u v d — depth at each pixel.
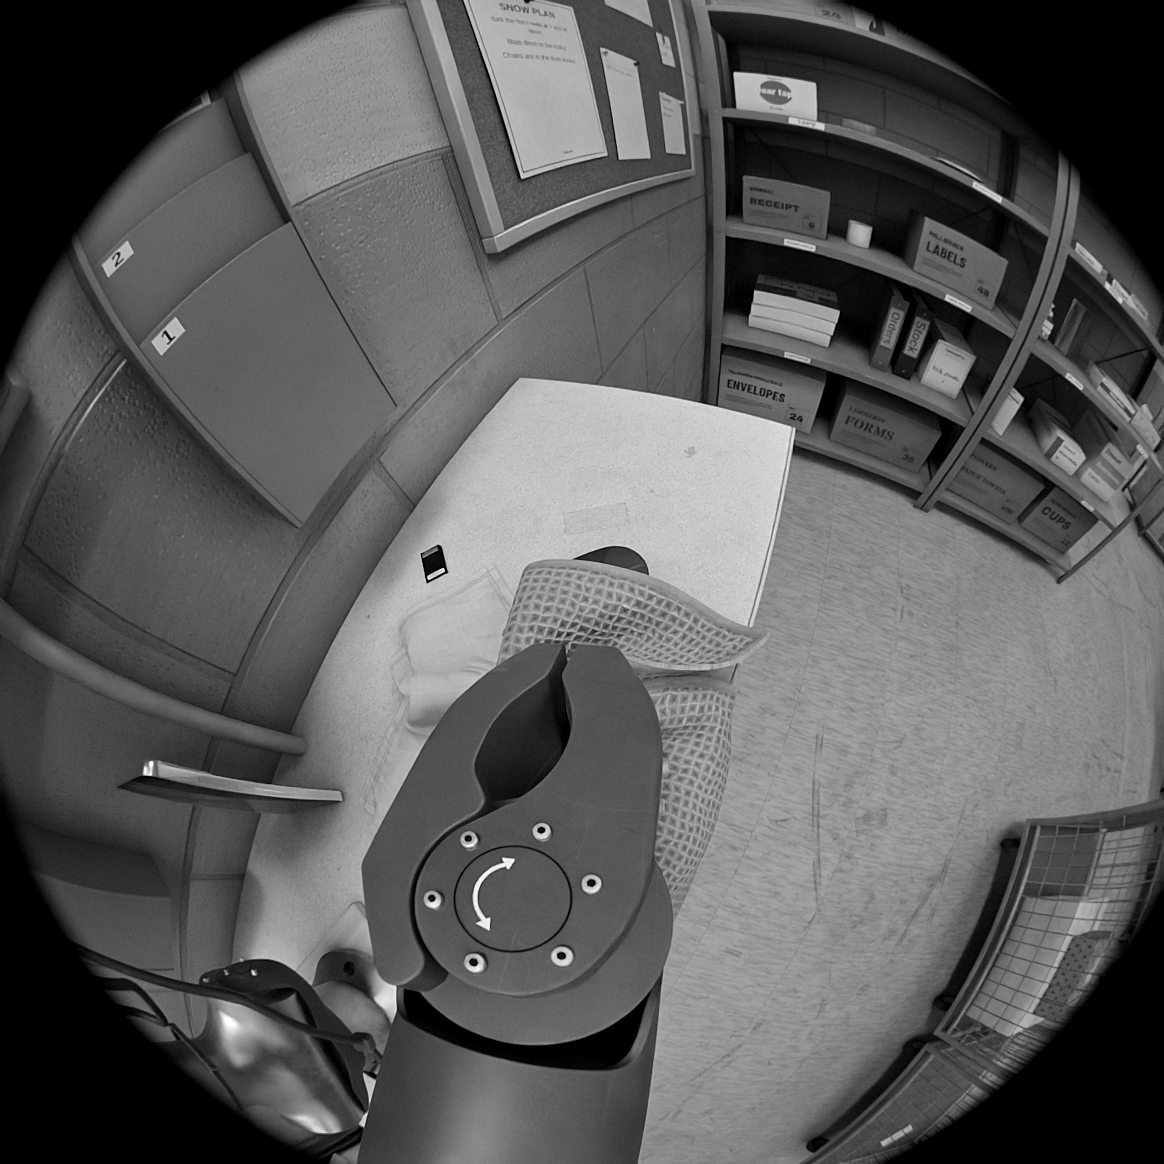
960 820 0.757
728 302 1.338
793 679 1.088
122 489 0.088
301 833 0.208
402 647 0.267
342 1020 0.090
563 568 0.232
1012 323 0.515
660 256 0.599
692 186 0.589
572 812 0.078
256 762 0.214
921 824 0.798
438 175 0.171
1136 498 0.840
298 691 0.252
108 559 0.088
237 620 0.189
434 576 0.288
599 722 0.102
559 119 0.201
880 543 1.234
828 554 1.248
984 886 0.602
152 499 0.110
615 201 0.388
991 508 1.065
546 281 0.360
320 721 0.248
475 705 0.110
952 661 0.997
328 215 0.126
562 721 0.148
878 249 0.700
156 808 0.115
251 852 0.199
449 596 0.277
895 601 1.131
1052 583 0.993
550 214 0.285
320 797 0.194
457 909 0.056
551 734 0.137
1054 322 0.465
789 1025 0.569
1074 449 0.603
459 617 0.264
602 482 0.307
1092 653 0.787
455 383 0.315
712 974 0.724
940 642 1.035
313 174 0.093
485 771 0.097
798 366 1.175
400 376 0.256
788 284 1.005
